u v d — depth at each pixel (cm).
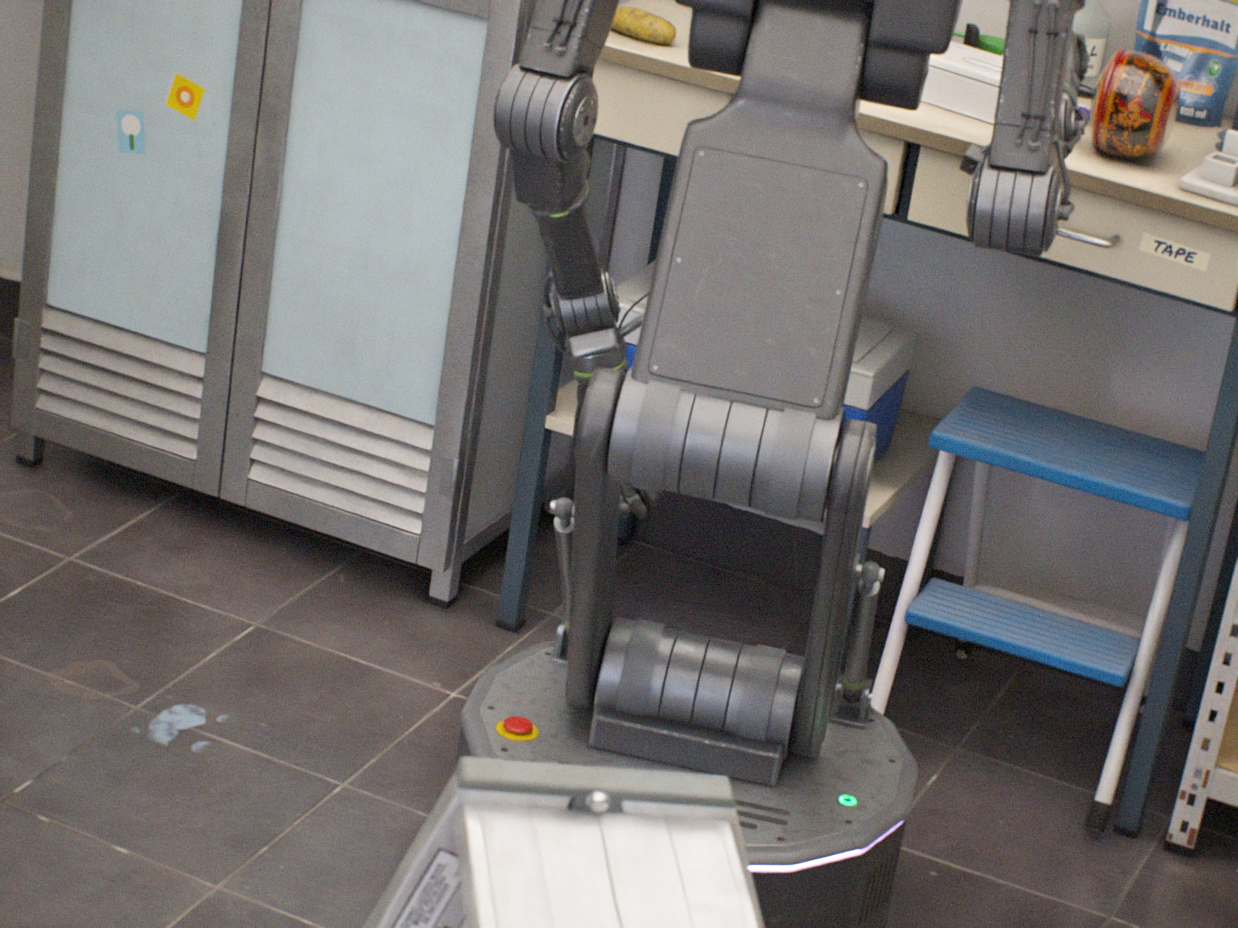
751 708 327.9
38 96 412.2
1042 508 417.7
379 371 404.1
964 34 391.7
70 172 414.9
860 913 327.8
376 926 218.3
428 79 387.2
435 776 370.8
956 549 425.1
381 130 392.4
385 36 387.8
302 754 370.9
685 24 388.2
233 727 374.5
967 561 408.9
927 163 362.6
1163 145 358.5
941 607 384.8
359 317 402.8
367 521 411.5
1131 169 357.3
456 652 402.3
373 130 392.9
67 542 415.3
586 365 325.8
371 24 388.1
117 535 419.7
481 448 409.4
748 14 298.5
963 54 370.9
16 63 465.4
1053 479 375.6
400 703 386.9
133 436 423.6
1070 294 406.2
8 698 372.4
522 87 299.5
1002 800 386.1
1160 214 352.4
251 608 405.3
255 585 411.8
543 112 298.5
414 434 404.9
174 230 410.7
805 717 325.4
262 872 344.2
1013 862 371.6
